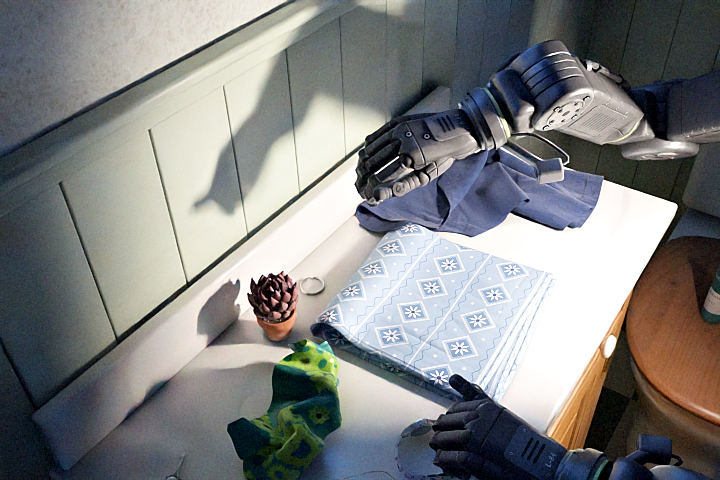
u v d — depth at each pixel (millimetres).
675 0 1506
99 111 587
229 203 770
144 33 611
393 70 958
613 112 788
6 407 618
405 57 972
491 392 720
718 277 1207
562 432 984
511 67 713
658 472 515
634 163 1772
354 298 796
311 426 681
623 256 881
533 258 882
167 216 698
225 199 762
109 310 679
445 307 812
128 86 617
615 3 1583
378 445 686
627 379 1729
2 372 601
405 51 966
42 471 684
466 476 595
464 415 588
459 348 761
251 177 786
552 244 902
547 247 897
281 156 818
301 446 644
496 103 698
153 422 712
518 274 846
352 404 723
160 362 726
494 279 840
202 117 687
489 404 586
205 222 748
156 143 650
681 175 1717
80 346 665
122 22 588
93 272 646
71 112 579
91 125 571
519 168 997
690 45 1539
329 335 784
